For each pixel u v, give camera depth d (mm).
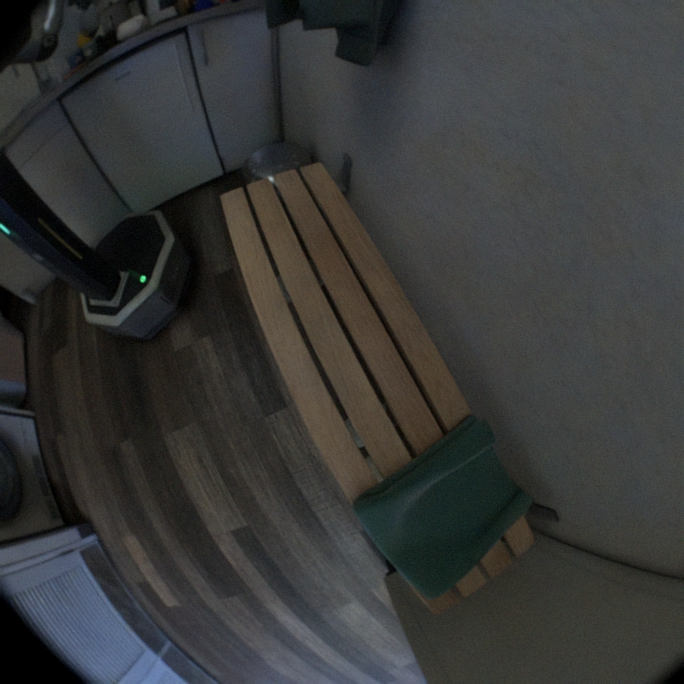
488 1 124
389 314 555
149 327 759
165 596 454
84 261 440
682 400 142
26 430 422
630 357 206
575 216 216
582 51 100
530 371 380
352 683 408
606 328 229
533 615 235
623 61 74
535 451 428
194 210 1062
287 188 626
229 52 552
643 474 196
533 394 390
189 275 887
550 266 277
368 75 375
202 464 740
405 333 547
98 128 444
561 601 228
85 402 672
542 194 241
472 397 589
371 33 218
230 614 509
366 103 434
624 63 75
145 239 707
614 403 239
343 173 683
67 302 772
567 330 287
